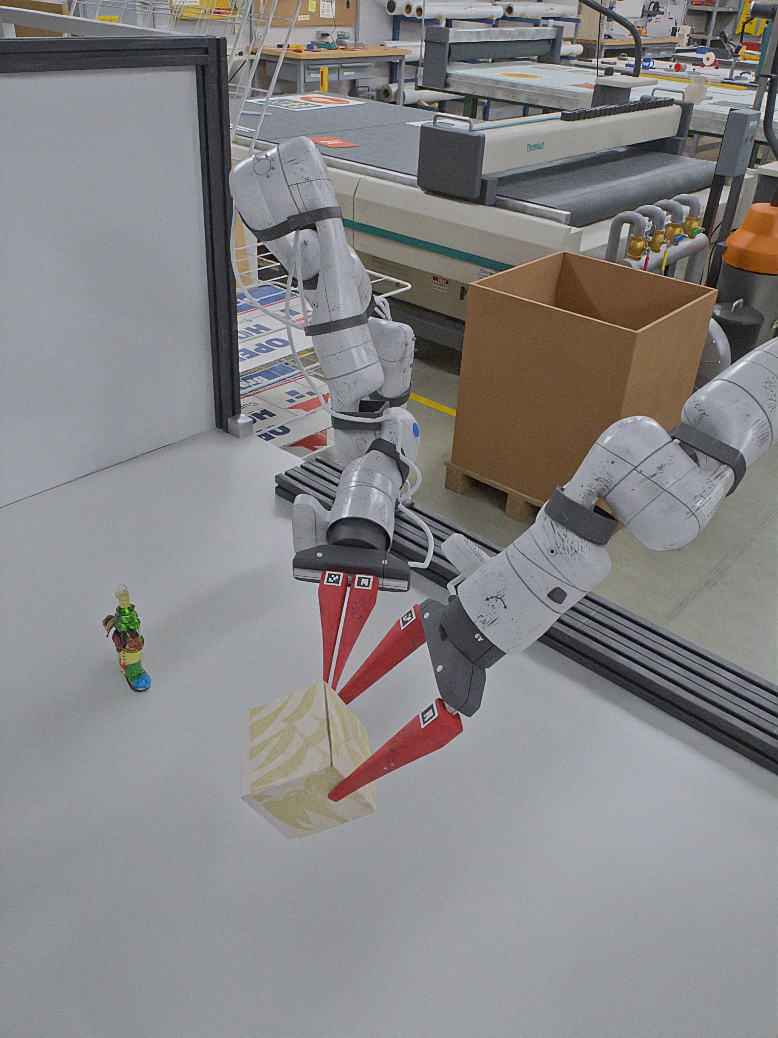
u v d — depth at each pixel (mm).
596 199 3732
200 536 1530
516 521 3110
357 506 970
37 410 1551
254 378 2859
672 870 1011
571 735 1181
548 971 901
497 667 1287
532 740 1169
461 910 954
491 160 3616
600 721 1206
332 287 1025
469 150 3481
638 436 660
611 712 1222
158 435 1775
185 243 1642
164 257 1620
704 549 3024
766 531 3145
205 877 971
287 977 881
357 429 1069
